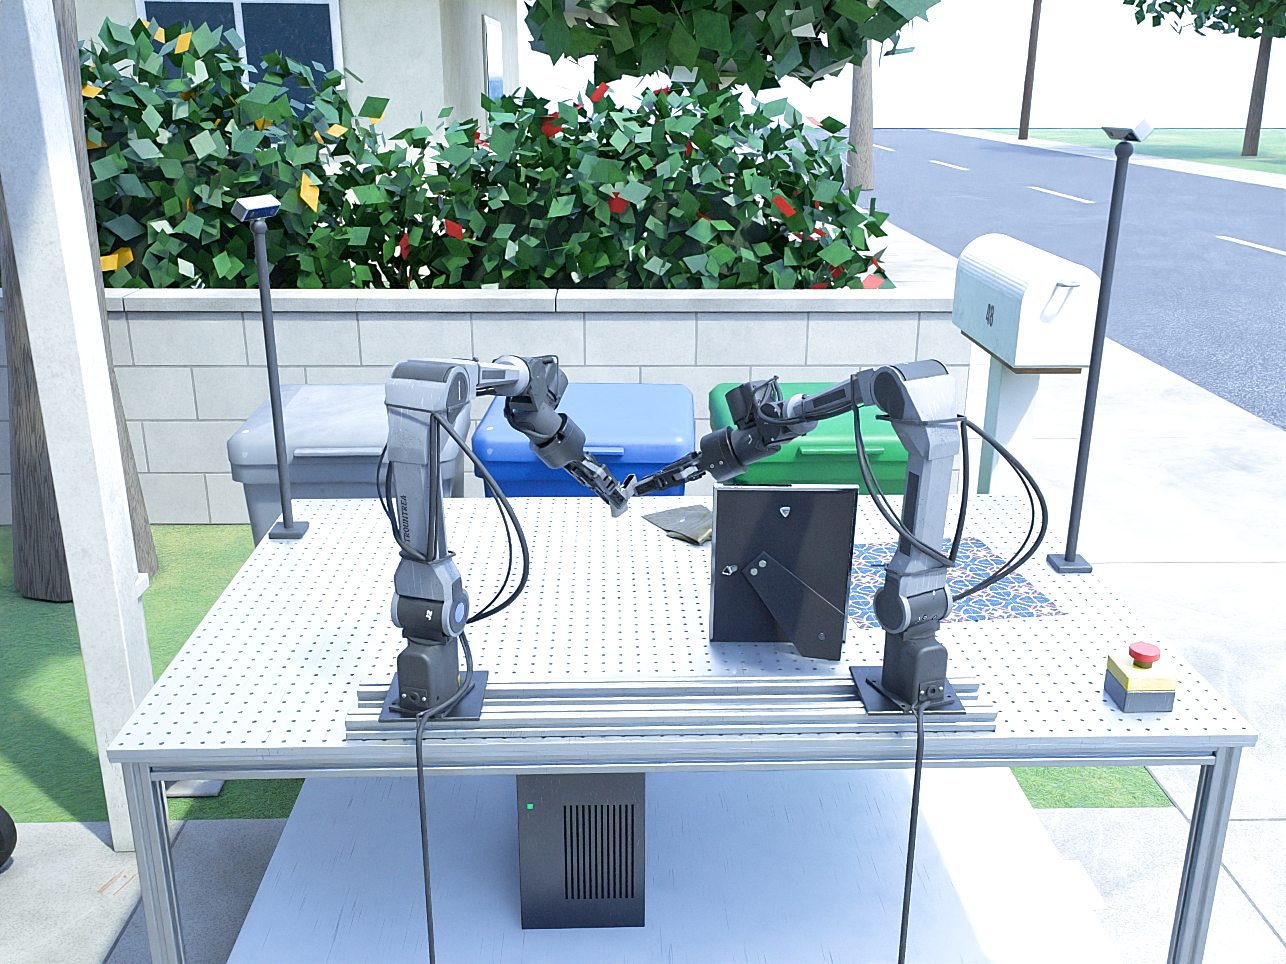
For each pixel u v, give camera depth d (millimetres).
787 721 1544
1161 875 2520
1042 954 1961
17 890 2456
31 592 3797
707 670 1707
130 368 4244
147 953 2281
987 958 1951
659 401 2728
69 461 2285
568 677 1622
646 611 1894
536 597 1943
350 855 2197
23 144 2095
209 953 2281
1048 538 2205
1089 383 1967
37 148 2098
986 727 1551
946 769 2480
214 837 2625
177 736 1531
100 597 2379
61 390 2240
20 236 2146
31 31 2045
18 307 3601
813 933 2004
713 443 1778
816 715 1536
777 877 2142
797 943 1980
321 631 1820
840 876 2146
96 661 2424
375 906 2063
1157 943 2323
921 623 1535
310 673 1693
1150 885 2489
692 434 2565
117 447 2415
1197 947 1677
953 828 2286
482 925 2018
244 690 1646
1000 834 2269
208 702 1615
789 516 1704
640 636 1810
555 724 1533
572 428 1774
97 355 2291
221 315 4192
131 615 2445
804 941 1985
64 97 2195
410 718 1505
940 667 1528
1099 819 2707
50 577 3765
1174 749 1570
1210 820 1608
